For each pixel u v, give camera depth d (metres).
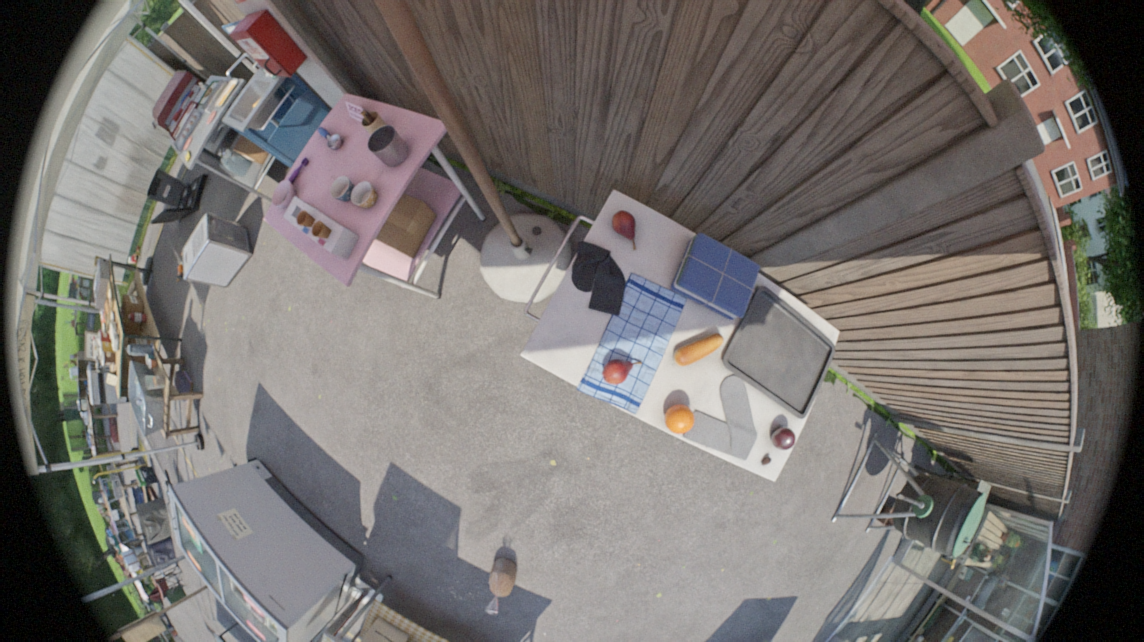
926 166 0.311
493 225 1.666
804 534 1.477
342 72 1.027
